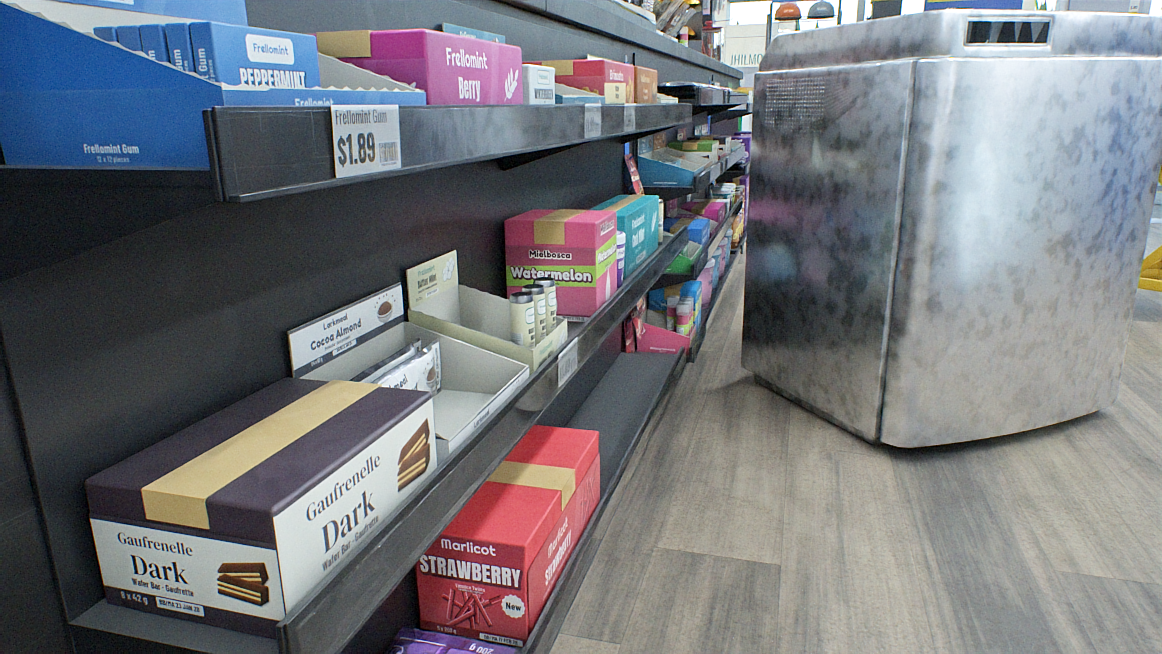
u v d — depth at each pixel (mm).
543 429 920
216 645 361
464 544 695
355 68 451
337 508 389
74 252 315
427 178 708
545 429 920
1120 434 1894
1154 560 1380
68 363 369
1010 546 1428
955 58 1523
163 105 301
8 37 313
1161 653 1151
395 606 699
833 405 1926
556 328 721
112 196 302
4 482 347
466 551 697
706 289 2010
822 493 1630
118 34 350
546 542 735
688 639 1193
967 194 1604
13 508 352
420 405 468
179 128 302
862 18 5218
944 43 1541
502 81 562
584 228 853
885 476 1700
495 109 528
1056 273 1732
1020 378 1777
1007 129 1586
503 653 662
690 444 1875
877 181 1700
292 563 358
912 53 1588
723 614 1250
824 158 1851
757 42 9931
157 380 421
